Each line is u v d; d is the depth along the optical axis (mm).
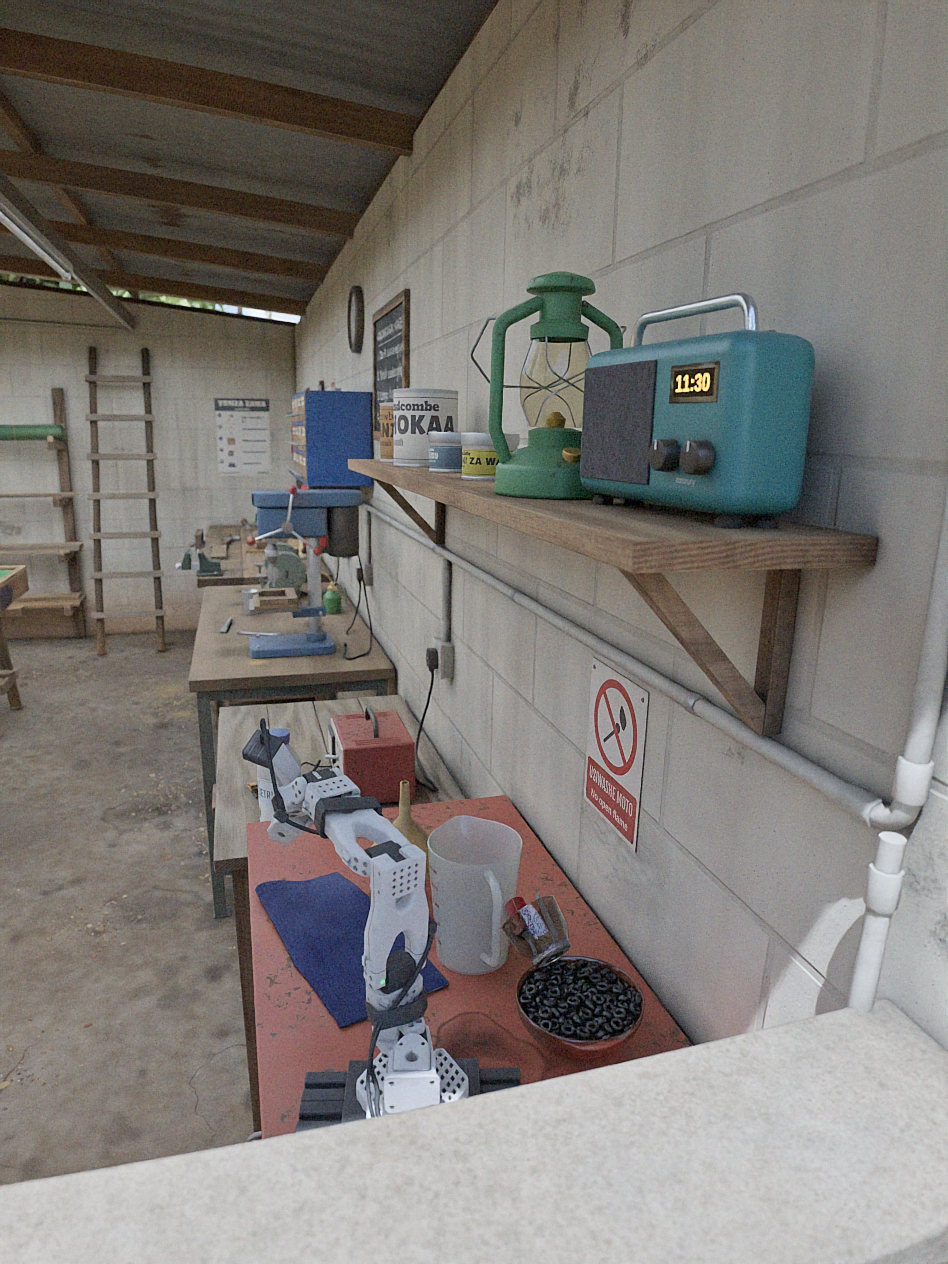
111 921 2646
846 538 612
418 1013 778
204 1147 1801
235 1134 1841
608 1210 449
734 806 836
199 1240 424
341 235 3105
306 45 1827
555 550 1277
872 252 608
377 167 2688
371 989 785
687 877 935
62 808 3423
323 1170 471
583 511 755
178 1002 2277
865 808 622
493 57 1424
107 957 2461
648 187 929
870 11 585
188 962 2455
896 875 583
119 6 1737
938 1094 532
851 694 662
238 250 3993
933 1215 442
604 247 1049
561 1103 527
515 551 1462
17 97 2334
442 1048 820
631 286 986
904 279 580
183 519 6258
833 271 651
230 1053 2093
